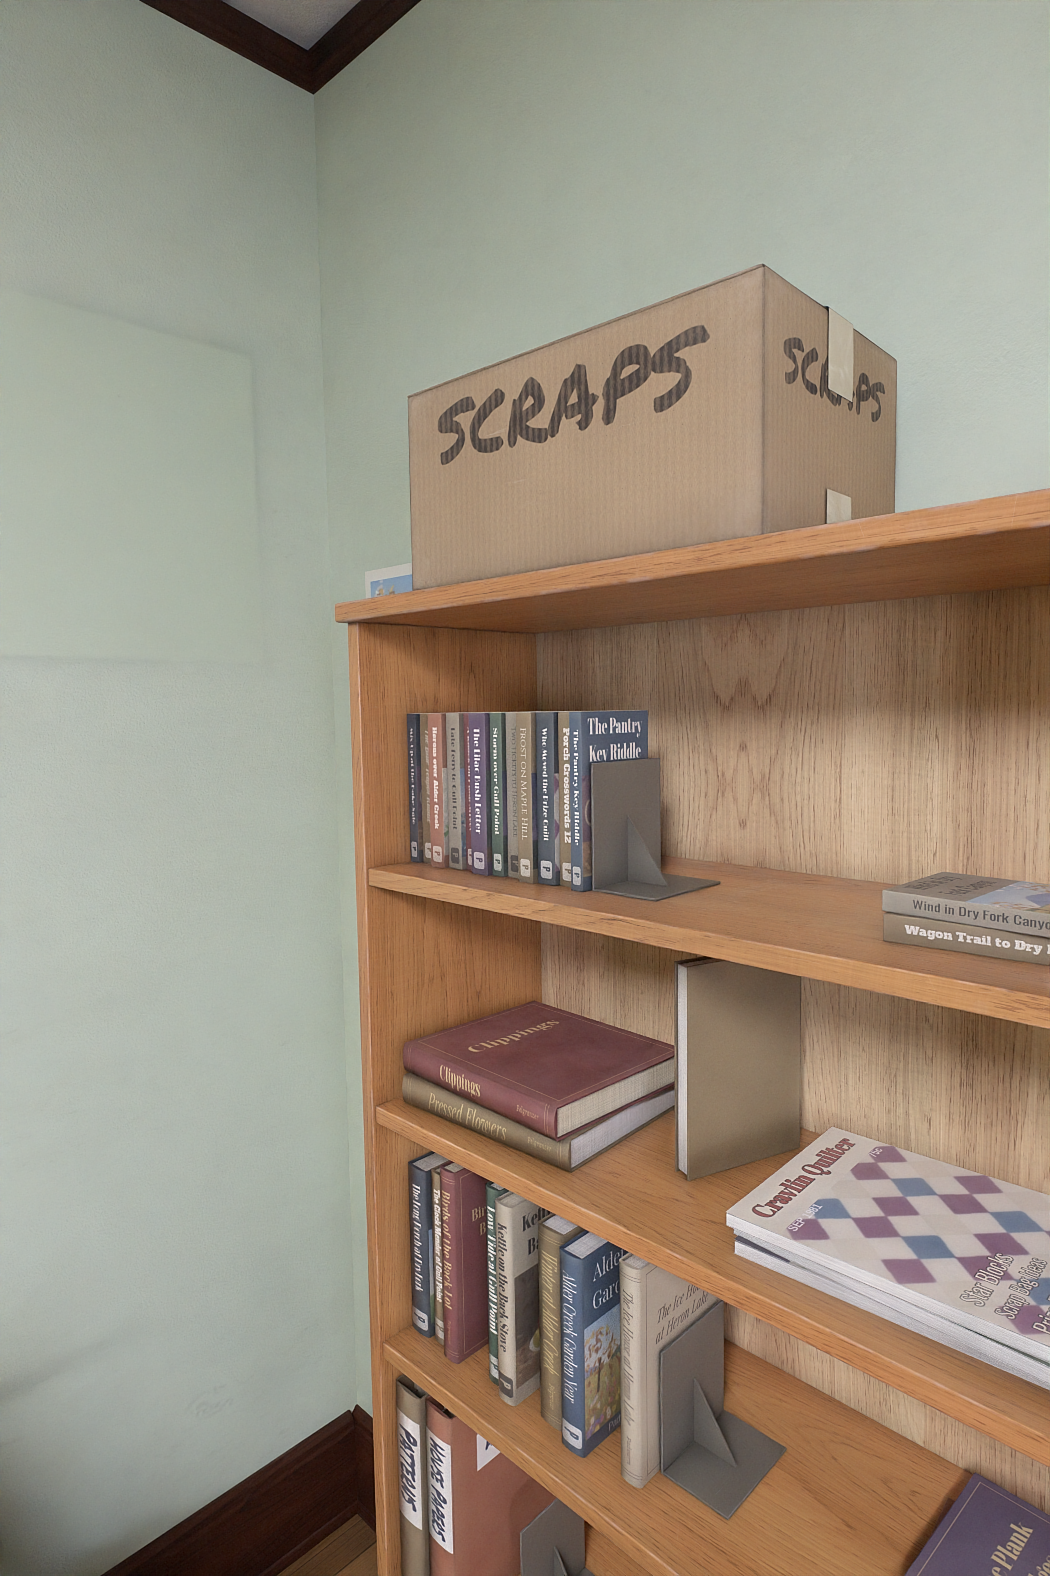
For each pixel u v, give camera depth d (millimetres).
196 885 1445
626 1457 879
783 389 687
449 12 1291
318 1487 1643
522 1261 974
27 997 1275
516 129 1218
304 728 1573
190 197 1389
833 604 913
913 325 878
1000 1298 646
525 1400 985
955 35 835
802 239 950
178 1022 1434
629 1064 990
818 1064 969
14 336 1226
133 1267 1400
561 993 1227
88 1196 1347
